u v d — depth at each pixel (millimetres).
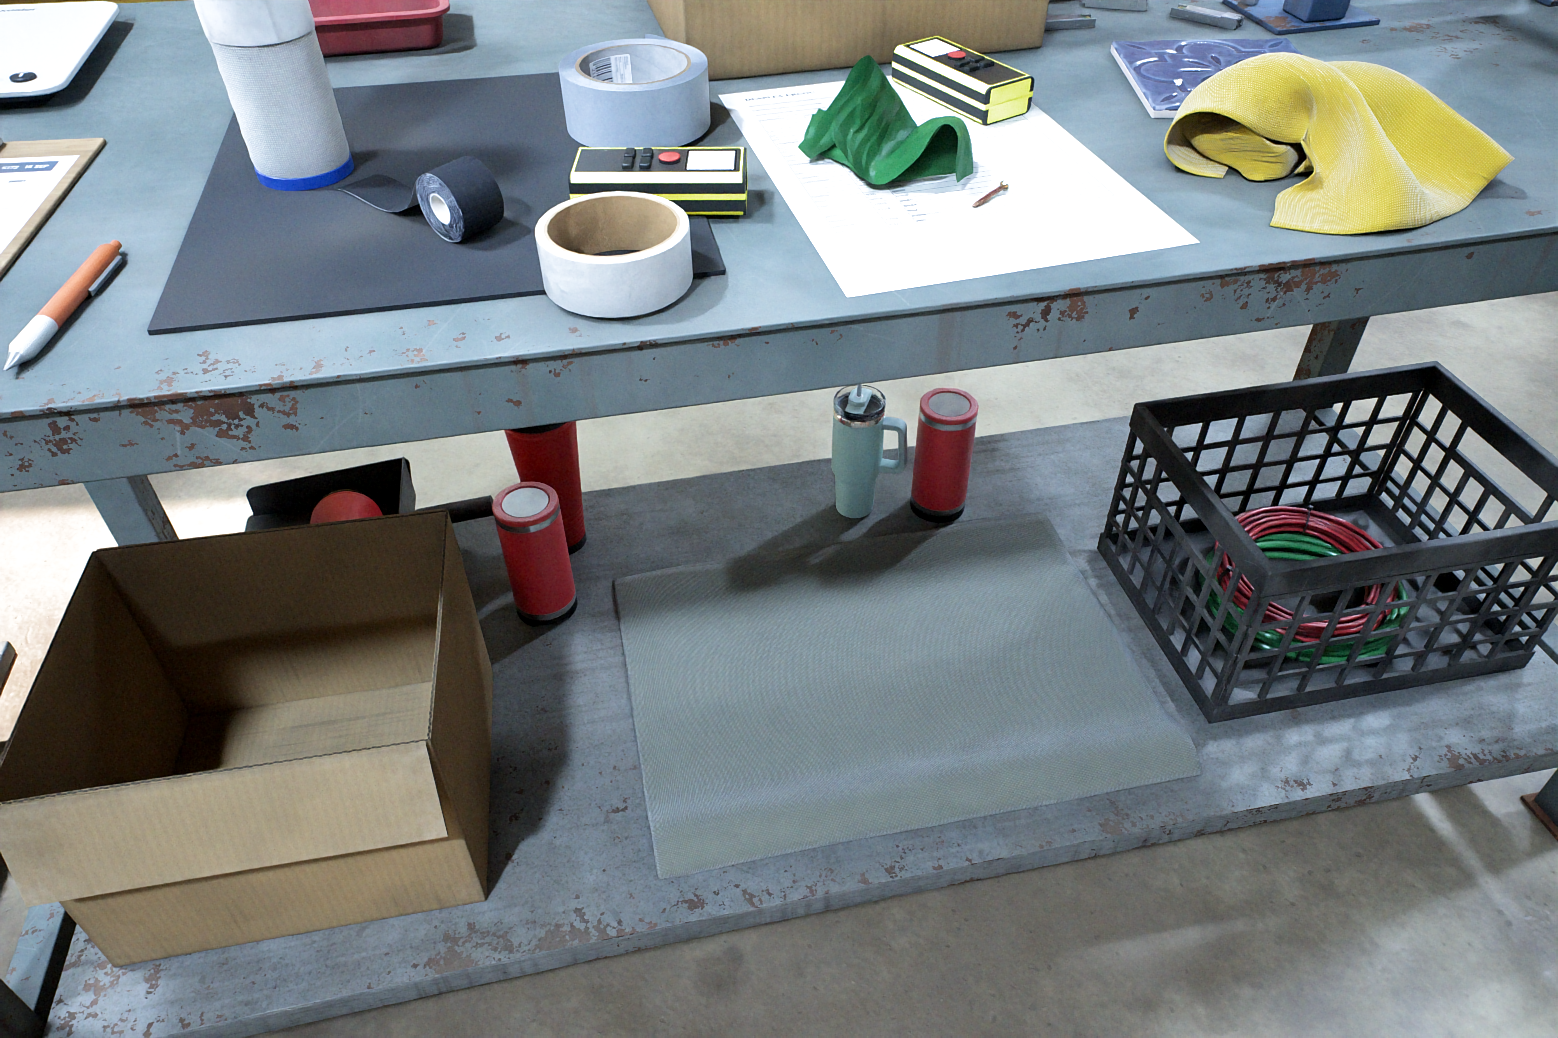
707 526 1505
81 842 899
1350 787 1186
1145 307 691
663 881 1104
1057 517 1516
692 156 731
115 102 883
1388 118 756
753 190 767
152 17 1038
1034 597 1390
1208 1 1066
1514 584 1192
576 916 1077
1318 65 738
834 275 676
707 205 721
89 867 910
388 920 1076
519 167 788
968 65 854
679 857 1103
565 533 1436
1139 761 1181
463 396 627
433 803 941
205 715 1261
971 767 1176
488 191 688
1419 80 905
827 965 1235
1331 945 1253
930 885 1128
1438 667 1273
